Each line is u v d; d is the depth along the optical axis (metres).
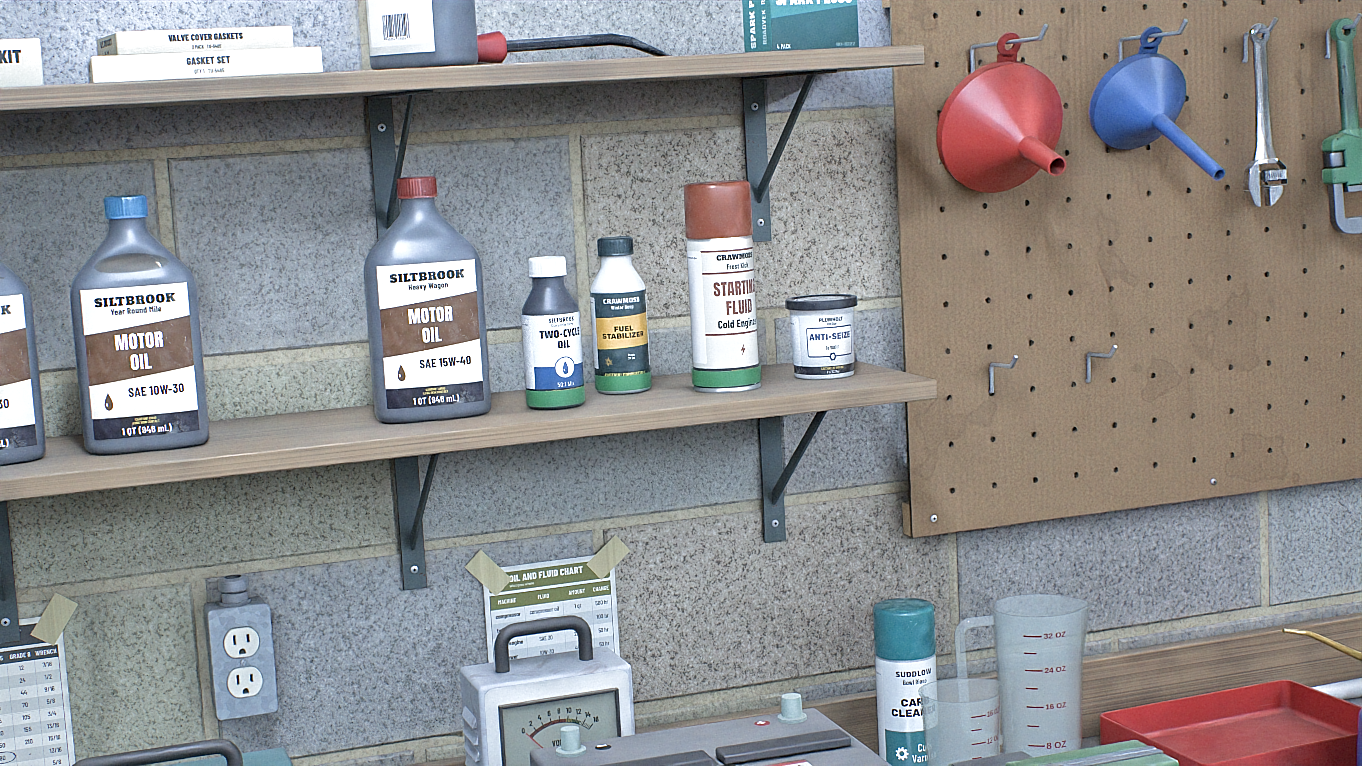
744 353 1.919
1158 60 2.119
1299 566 2.365
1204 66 2.215
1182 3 2.197
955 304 2.145
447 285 1.824
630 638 2.093
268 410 1.942
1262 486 2.301
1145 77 2.112
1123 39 2.162
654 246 2.054
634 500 2.077
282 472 1.953
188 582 1.937
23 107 1.628
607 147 2.026
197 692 1.949
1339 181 2.233
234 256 1.915
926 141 2.112
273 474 1.950
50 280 1.862
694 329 1.928
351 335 1.961
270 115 1.911
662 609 2.101
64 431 1.881
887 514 2.176
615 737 1.891
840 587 2.167
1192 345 2.249
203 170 1.896
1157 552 2.297
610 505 2.069
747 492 2.119
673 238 2.060
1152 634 2.309
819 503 2.150
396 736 2.021
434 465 1.859
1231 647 2.319
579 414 1.832
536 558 2.049
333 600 1.983
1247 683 2.332
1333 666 2.370
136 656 1.926
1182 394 2.252
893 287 2.149
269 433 1.821
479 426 1.794
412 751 2.029
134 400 1.740
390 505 1.992
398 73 1.726
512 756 1.859
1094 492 2.227
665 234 2.057
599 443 2.058
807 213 2.106
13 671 1.886
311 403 1.955
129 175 1.875
